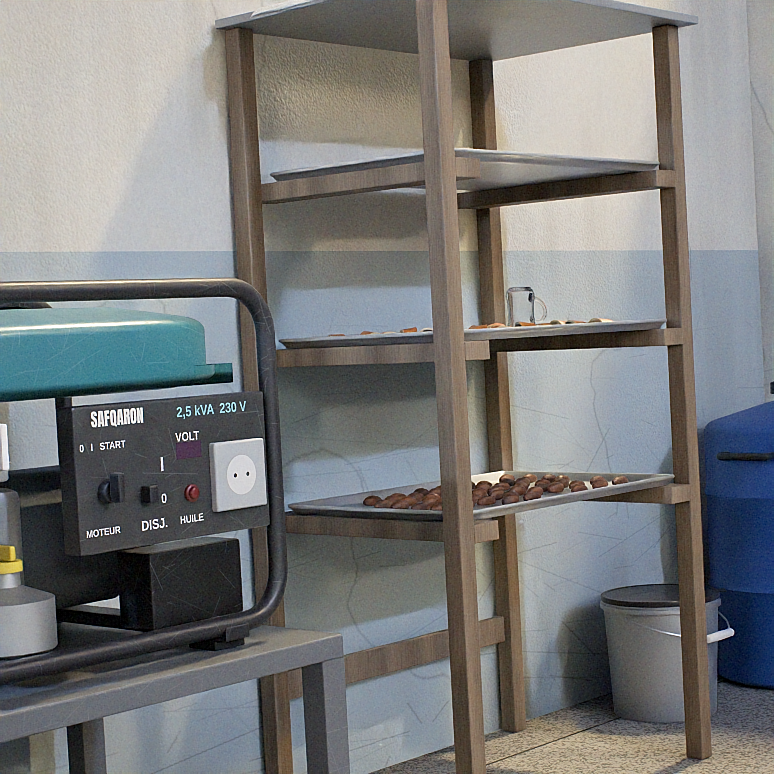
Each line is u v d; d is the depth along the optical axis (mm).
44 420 2623
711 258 4045
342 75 3124
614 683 3481
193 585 2131
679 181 3084
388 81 3216
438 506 2774
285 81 3016
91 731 2529
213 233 2885
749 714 3443
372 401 3168
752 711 3467
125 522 2008
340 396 3105
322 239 3078
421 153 2674
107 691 1923
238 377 2921
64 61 2662
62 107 2657
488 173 2937
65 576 2133
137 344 2053
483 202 3294
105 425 1989
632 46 3816
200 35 2871
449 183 2610
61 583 2133
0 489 2034
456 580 2625
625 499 3116
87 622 2299
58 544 2114
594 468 3682
